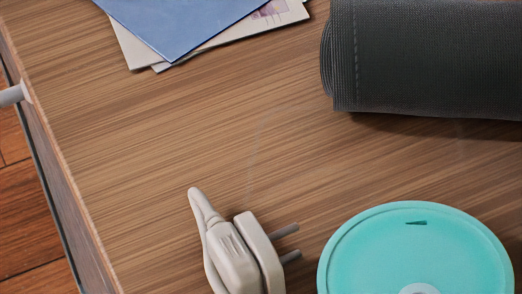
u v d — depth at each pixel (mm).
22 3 709
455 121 613
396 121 616
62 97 650
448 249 531
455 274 521
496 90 575
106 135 627
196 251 569
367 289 520
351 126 616
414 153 600
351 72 584
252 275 520
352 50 583
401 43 580
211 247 533
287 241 568
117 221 586
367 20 587
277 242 568
